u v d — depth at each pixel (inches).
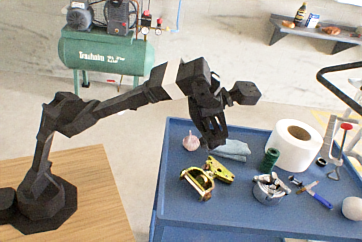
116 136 79.74
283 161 32.23
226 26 91.59
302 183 30.23
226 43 95.51
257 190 28.08
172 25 90.93
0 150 68.40
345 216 28.02
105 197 34.41
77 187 34.97
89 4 79.83
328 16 90.11
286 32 84.66
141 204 62.02
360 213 26.74
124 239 30.28
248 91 19.43
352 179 33.26
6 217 29.62
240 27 91.91
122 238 30.33
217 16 89.37
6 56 96.33
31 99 87.97
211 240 47.26
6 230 28.98
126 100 19.10
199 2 86.38
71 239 29.32
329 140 30.74
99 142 76.54
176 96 18.15
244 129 37.40
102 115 20.42
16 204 30.90
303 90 109.08
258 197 28.09
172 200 26.64
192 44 95.43
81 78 102.92
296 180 31.02
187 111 96.45
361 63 42.42
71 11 72.22
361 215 26.78
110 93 98.26
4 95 87.46
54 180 31.46
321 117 108.23
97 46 79.39
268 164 30.72
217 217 25.81
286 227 25.04
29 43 93.49
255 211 27.06
